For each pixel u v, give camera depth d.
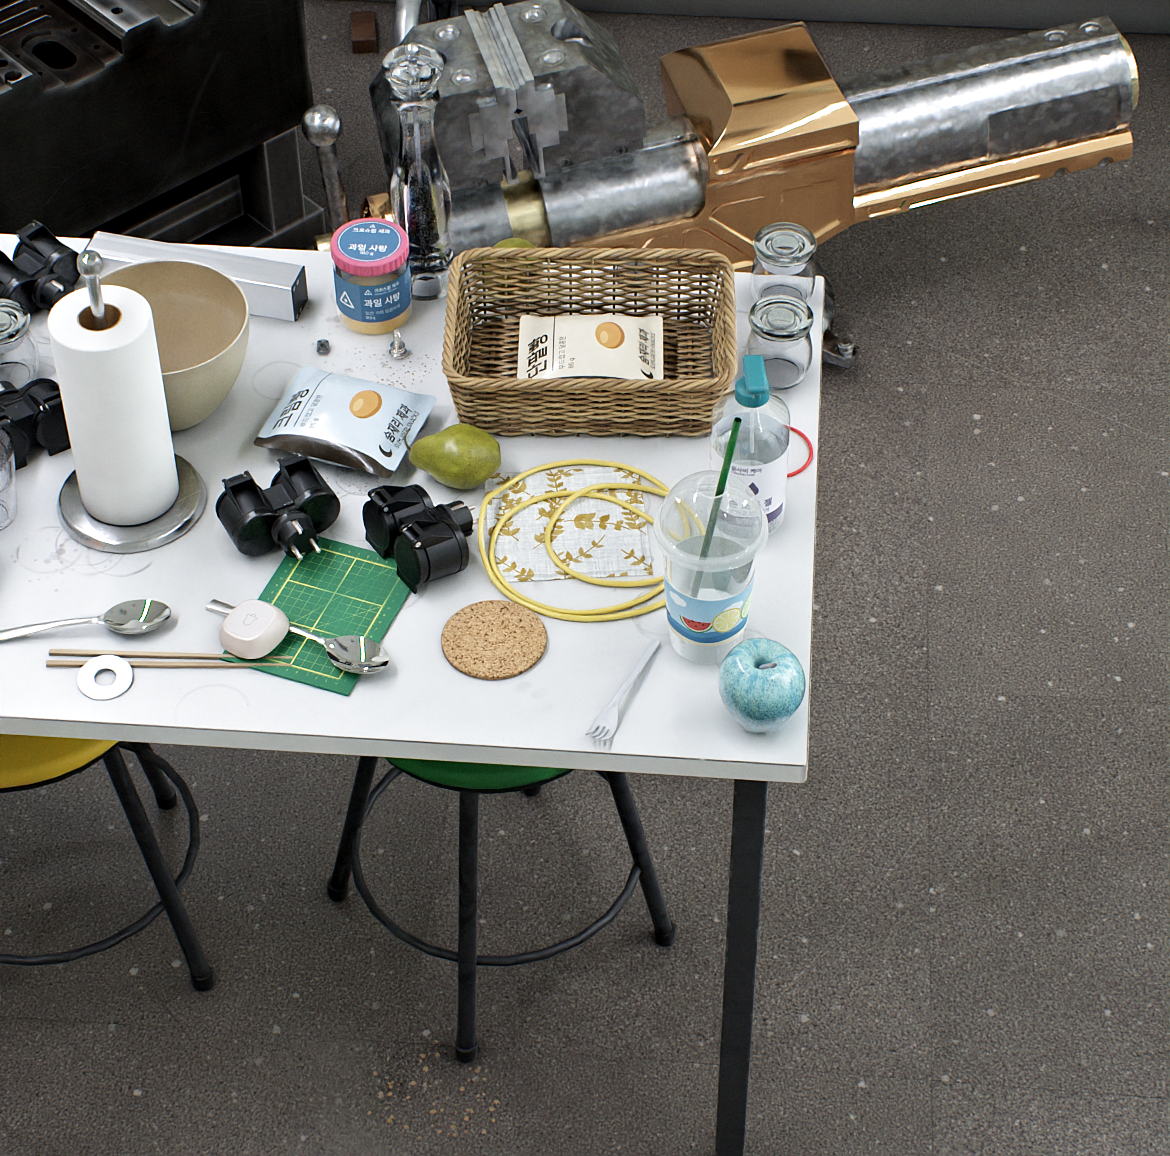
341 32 4.531
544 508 2.649
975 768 3.378
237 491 2.589
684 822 3.320
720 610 2.439
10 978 3.165
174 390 2.633
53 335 2.475
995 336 3.965
